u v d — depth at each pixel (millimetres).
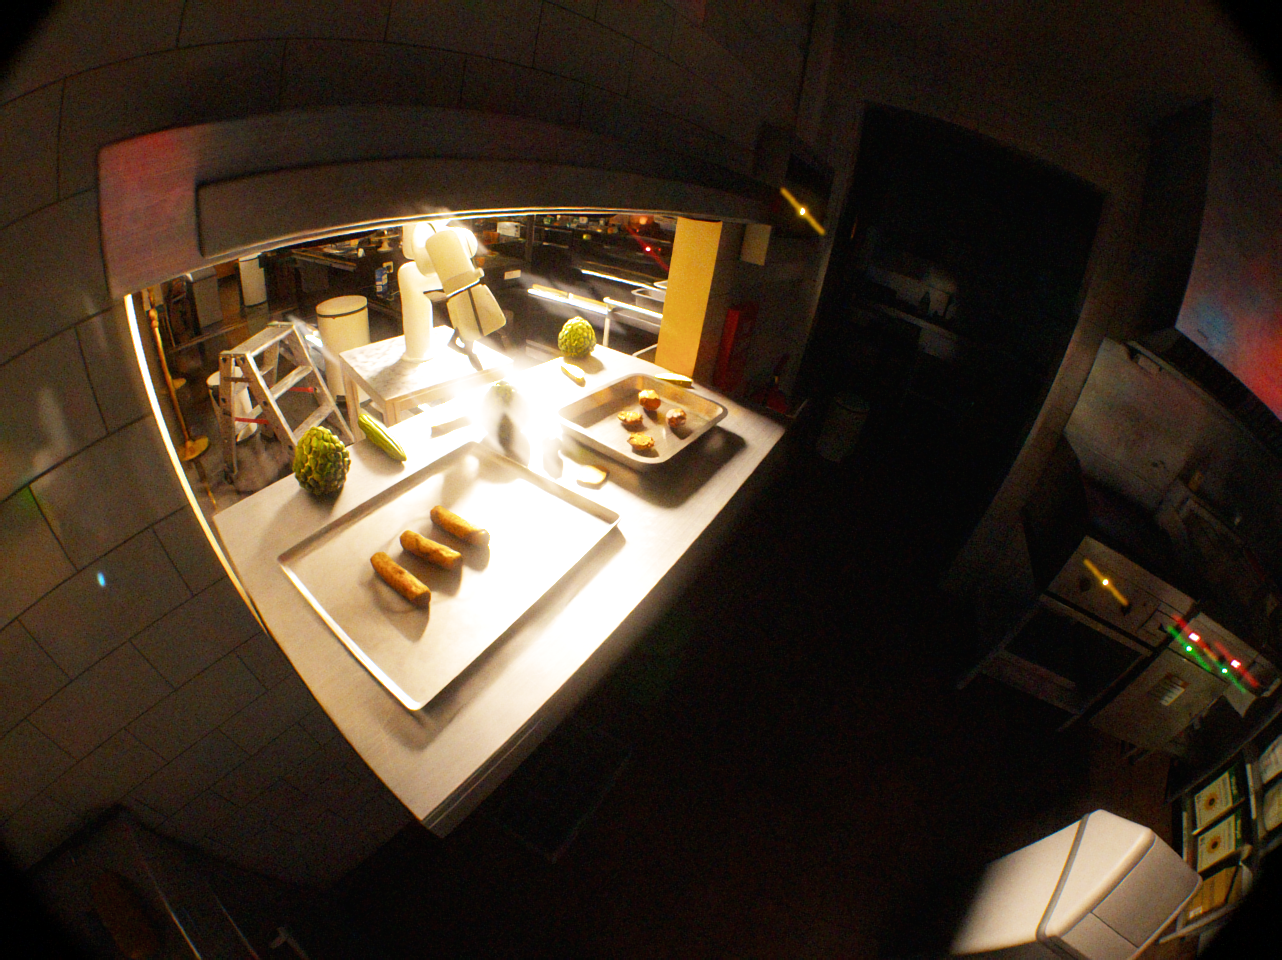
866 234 3181
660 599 662
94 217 130
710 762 1247
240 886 313
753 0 643
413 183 200
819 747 1300
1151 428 1092
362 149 173
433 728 393
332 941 391
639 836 1022
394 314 2630
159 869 167
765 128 925
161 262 112
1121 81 520
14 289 84
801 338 1943
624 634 579
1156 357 948
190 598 311
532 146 264
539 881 867
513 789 1085
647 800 1123
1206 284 518
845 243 1917
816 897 849
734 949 725
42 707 123
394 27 254
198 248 126
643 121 608
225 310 4374
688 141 731
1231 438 789
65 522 172
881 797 1123
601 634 533
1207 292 524
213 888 245
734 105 796
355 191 174
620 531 692
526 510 695
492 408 817
